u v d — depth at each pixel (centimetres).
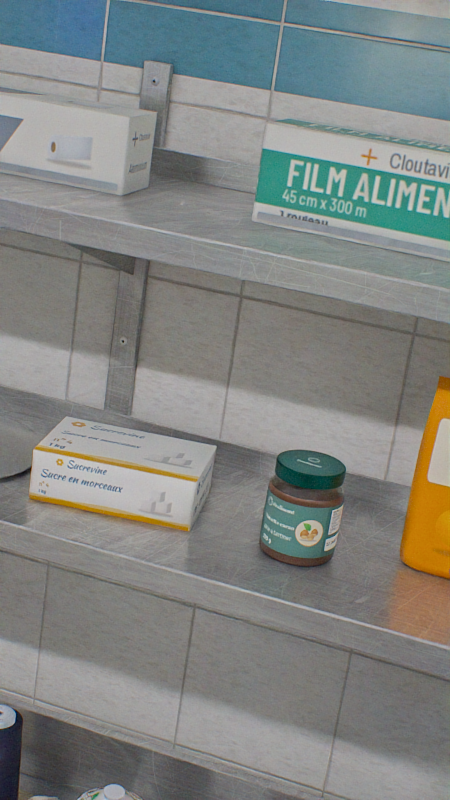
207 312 141.5
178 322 142.9
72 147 121.5
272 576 118.6
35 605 159.6
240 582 116.4
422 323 134.0
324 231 116.0
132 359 144.7
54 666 161.2
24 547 121.6
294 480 119.0
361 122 130.4
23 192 115.8
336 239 115.7
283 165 115.9
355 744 150.2
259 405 142.5
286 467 119.5
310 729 151.6
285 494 119.6
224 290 140.1
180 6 133.2
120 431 134.1
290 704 151.5
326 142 113.9
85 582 156.3
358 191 114.0
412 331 134.5
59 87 140.0
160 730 158.6
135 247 109.6
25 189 117.4
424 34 126.1
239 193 133.2
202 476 127.6
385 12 126.7
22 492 128.8
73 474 125.8
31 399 149.7
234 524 128.8
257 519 130.8
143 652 156.3
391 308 103.8
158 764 157.0
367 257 109.5
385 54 127.8
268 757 154.5
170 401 145.9
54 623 159.4
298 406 141.0
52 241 145.3
